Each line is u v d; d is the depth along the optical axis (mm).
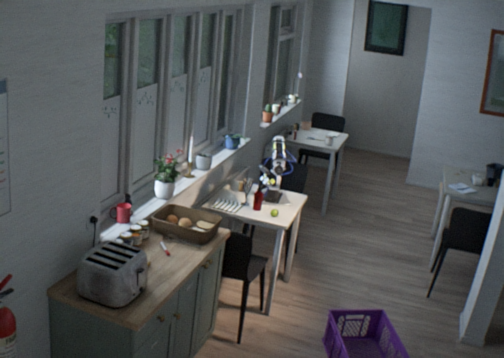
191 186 3734
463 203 5749
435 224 4866
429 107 6039
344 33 6396
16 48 2082
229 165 4592
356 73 7515
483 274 3168
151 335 2493
